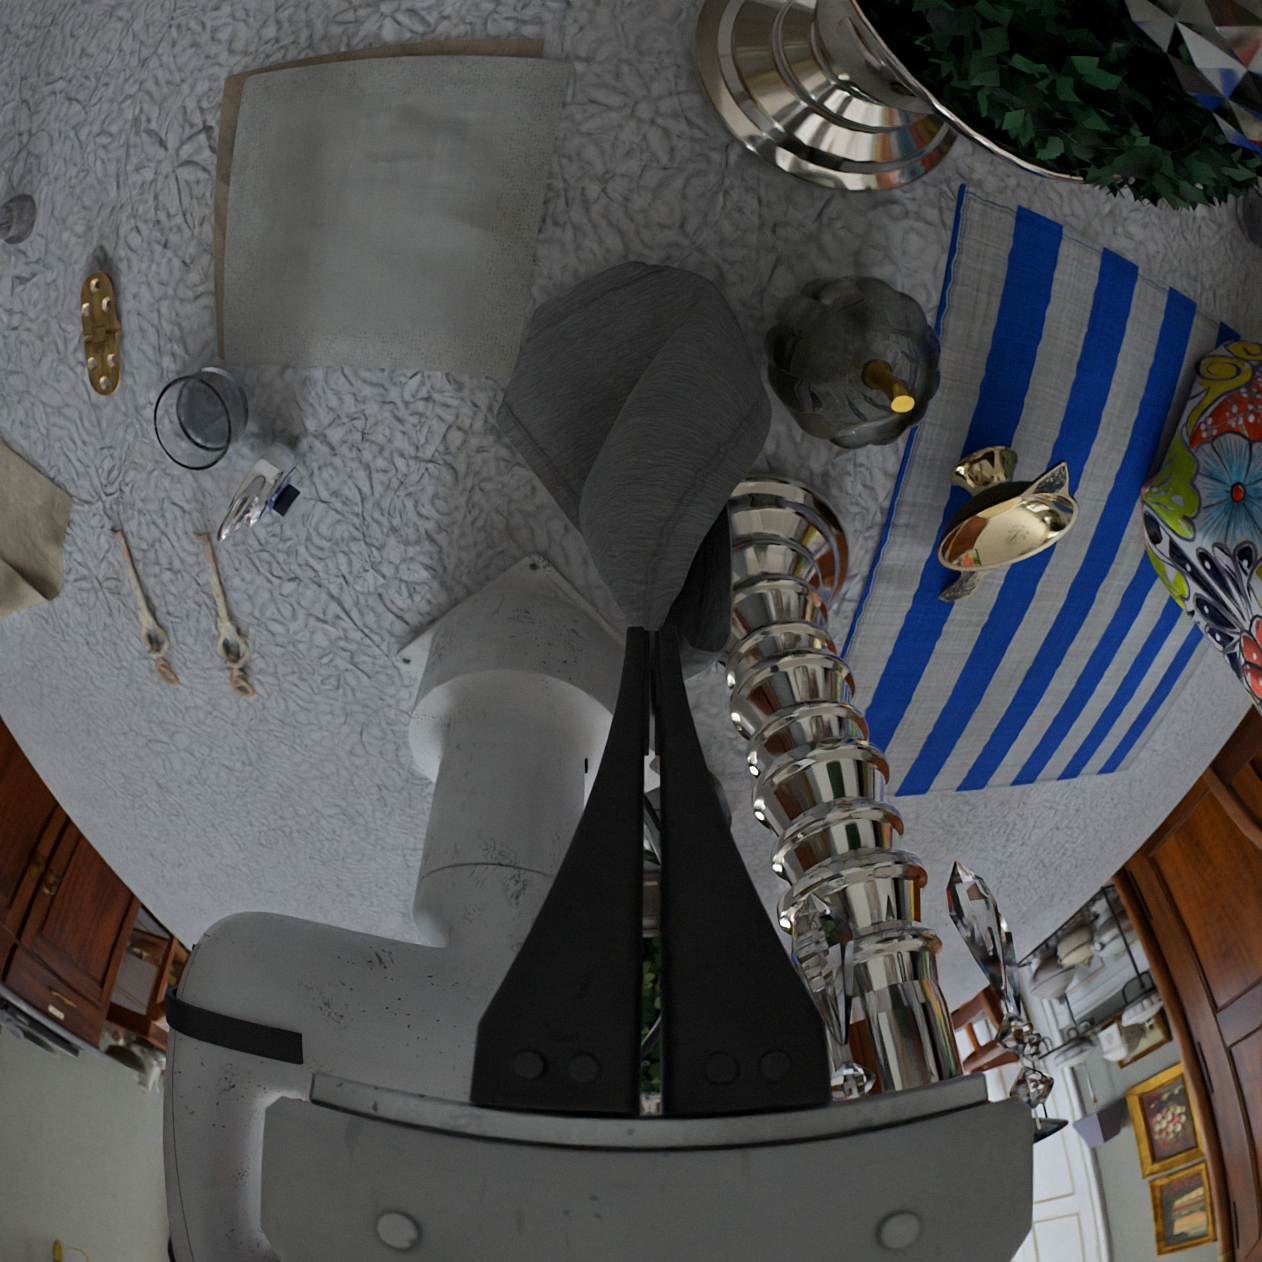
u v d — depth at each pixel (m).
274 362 0.271
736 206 0.242
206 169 0.198
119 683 0.405
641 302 0.269
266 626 0.378
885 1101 0.065
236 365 0.268
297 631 0.382
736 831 0.539
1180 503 0.279
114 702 0.418
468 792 0.278
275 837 0.536
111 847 0.572
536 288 0.265
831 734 0.233
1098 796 0.577
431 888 0.244
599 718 0.334
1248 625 0.235
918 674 0.429
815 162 0.214
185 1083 0.138
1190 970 1.242
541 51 0.187
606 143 0.221
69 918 1.327
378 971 0.194
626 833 0.097
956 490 0.336
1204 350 0.259
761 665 0.262
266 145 0.197
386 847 0.541
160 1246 1.273
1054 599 0.389
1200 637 0.426
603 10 0.175
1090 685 0.452
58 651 0.379
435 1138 0.055
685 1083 0.066
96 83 0.136
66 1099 1.267
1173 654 0.438
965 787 0.525
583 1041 0.071
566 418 0.306
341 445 0.307
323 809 0.504
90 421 0.271
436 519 0.339
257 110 0.183
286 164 0.206
